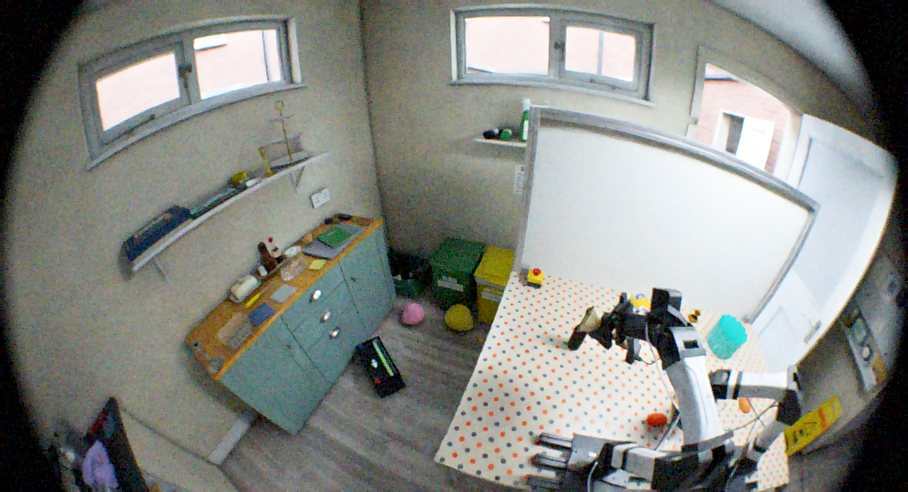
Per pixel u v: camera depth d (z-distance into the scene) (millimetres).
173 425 693
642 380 749
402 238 2416
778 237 591
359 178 1904
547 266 1231
